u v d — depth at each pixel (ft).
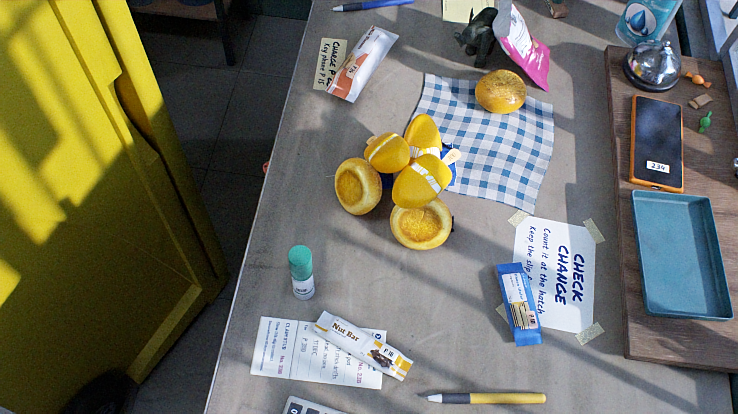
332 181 2.812
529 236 2.715
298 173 2.826
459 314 2.525
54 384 4.248
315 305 2.518
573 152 2.950
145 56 3.275
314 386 2.357
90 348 4.433
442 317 2.515
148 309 4.906
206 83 6.950
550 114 3.050
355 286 2.566
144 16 7.429
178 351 5.445
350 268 2.605
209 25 7.393
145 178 3.804
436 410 2.331
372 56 3.017
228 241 5.995
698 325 2.436
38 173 3.069
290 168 2.837
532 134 2.988
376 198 2.595
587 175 2.888
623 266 2.561
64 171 3.226
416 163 2.546
